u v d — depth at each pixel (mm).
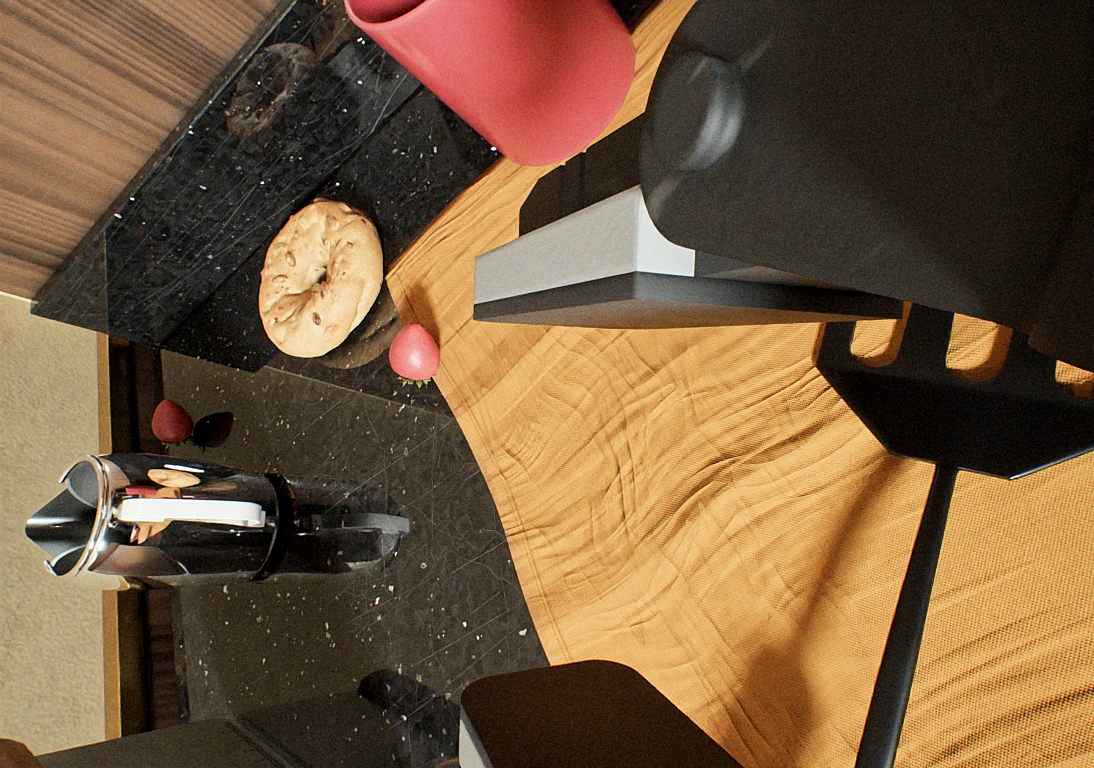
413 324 289
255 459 373
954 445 179
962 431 180
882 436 189
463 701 69
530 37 237
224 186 379
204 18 313
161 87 333
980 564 177
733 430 223
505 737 63
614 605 232
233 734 315
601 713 68
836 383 204
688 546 222
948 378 188
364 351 342
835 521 199
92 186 364
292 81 342
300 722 304
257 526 327
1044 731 162
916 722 176
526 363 280
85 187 363
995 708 168
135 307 432
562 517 252
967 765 168
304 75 341
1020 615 169
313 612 317
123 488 283
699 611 215
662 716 68
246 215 402
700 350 237
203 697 348
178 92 338
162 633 396
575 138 282
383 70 354
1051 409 172
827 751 186
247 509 300
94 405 457
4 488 384
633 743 63
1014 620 170
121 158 356
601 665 79
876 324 206
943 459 178
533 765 59
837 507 199
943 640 177
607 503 243
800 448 209
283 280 356
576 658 235
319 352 345
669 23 281
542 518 257
